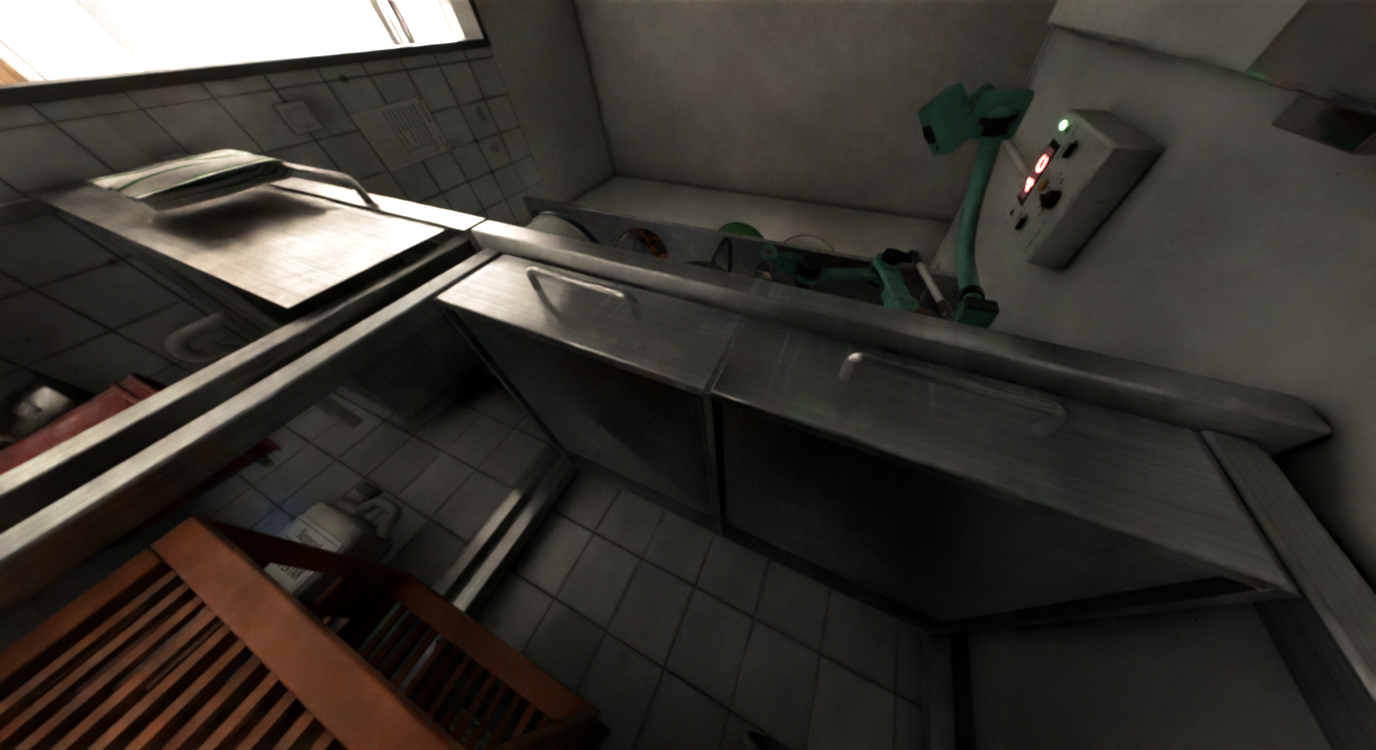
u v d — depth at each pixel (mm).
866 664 679
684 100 2112
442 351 1001
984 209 1162
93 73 1377
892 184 1971
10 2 1220
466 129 1640
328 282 476
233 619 268
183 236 593
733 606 751
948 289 1148
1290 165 352
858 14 1559
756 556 817
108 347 954
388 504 728
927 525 374
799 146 2030
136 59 1448
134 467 310
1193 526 251
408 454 1034
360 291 485
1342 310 289
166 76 926
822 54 1704
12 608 267
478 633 478
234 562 296
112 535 300
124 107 890
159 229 616
